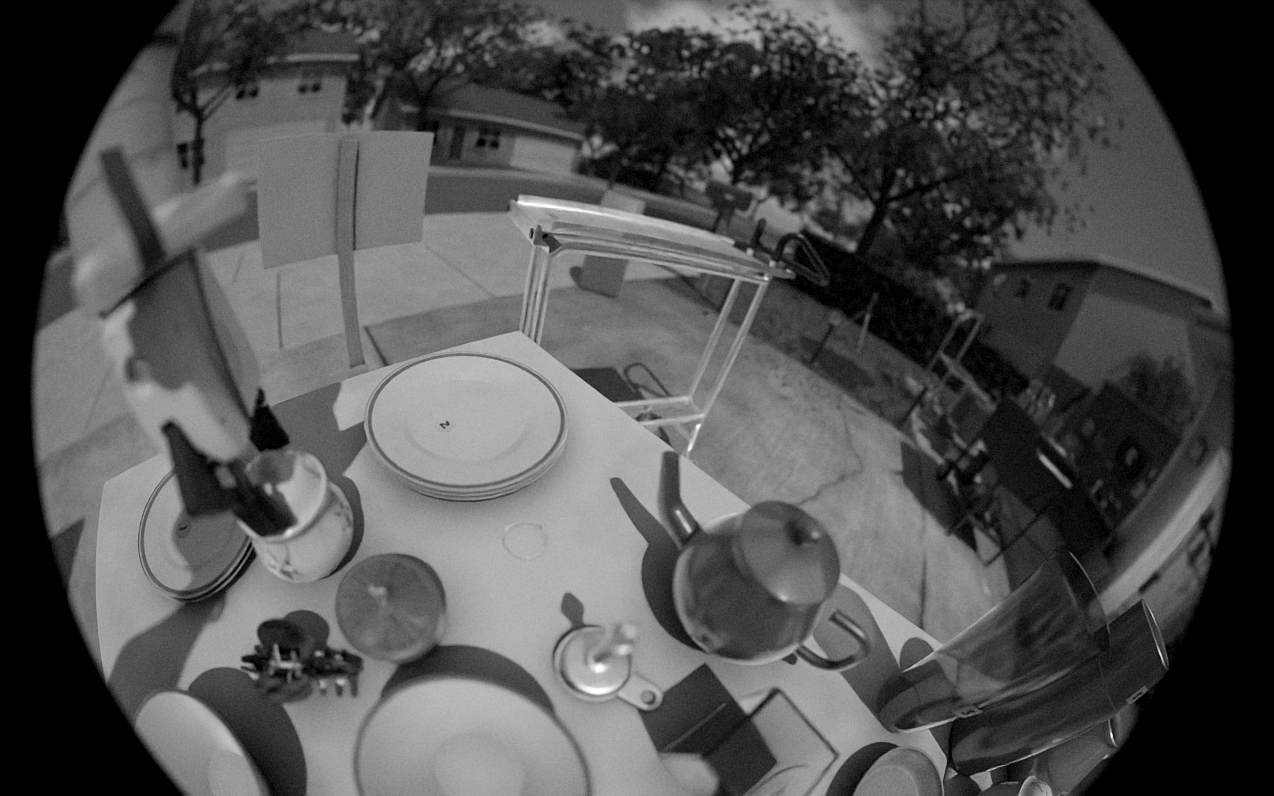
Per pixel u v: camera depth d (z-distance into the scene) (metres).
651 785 0.150
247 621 0.128
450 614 0.223
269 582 0.164
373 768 0.083
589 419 0.468
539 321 0.805
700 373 1.405
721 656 0.215
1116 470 1.402
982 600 1.165
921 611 1.096
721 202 3.327
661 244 0.708
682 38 5.455
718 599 0.217
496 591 0.253
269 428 0.172
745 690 0.227
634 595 0.287
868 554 1.345
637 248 0.924
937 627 1.020
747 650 0.201
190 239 0.051
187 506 0.067
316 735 0.097
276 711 0.092
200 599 0.103
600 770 0.155
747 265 0.856
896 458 2.171
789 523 0.234
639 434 0.472
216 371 0.096
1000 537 1.408
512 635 0.227
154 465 0.142
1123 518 1.053
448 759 0.128
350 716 0.124
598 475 0.395
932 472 2.179
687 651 0.252
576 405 0.484
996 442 1.534
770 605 0.199
